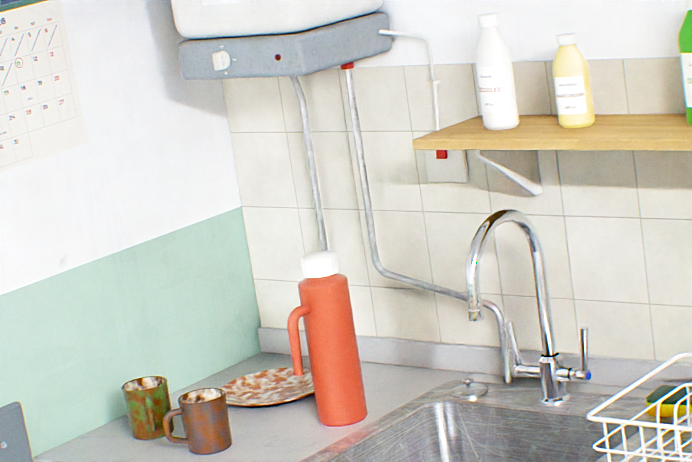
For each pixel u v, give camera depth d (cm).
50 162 304.1
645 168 281.7
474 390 301.4
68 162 307.3
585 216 291.7
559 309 300.2
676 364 286.4
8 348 297.9
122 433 308.5
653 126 266.7
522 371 294.0
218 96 336.4
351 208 324.1
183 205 330.0
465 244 309.5
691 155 275.6
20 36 297.5
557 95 275.0
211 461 287.5
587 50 283.1
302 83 323.5
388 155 315.2
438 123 304.1
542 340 289.6
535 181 294.2
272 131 331.5
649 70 276.3
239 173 340.0
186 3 299.7
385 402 305.1
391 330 326.0
